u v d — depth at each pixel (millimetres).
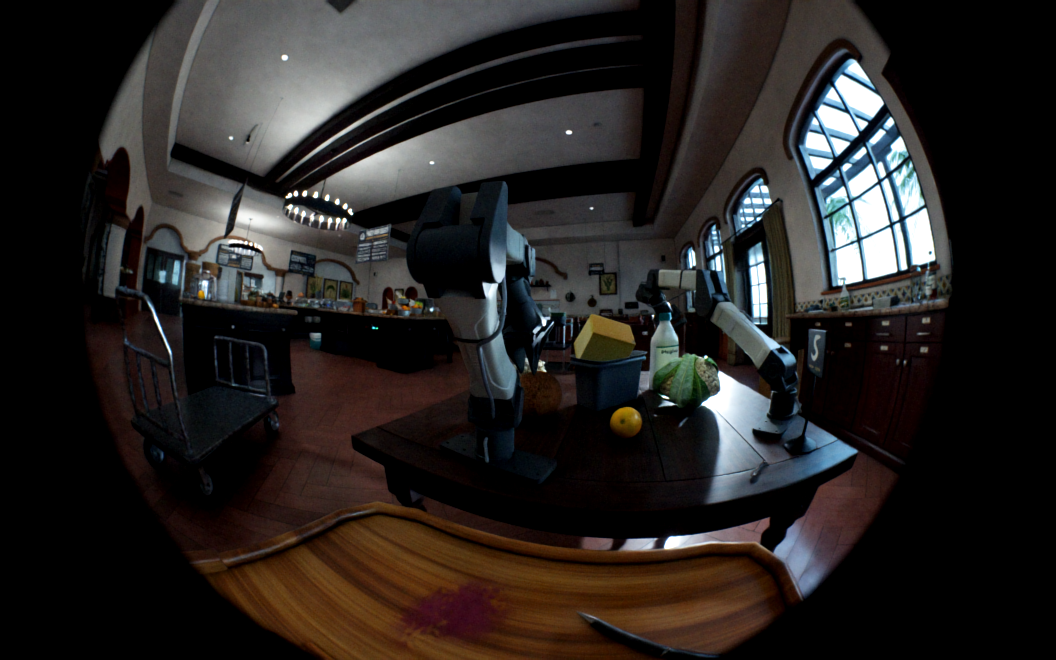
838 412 681
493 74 2723
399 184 5991
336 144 3842
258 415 950
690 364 529
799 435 230
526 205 7453
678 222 6872
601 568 124
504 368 367
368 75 2615
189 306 1090
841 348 822
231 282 1730
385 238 5113
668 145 4126
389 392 2788
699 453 317
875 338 478
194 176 2857
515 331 548
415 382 3380
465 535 172
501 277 280
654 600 69
